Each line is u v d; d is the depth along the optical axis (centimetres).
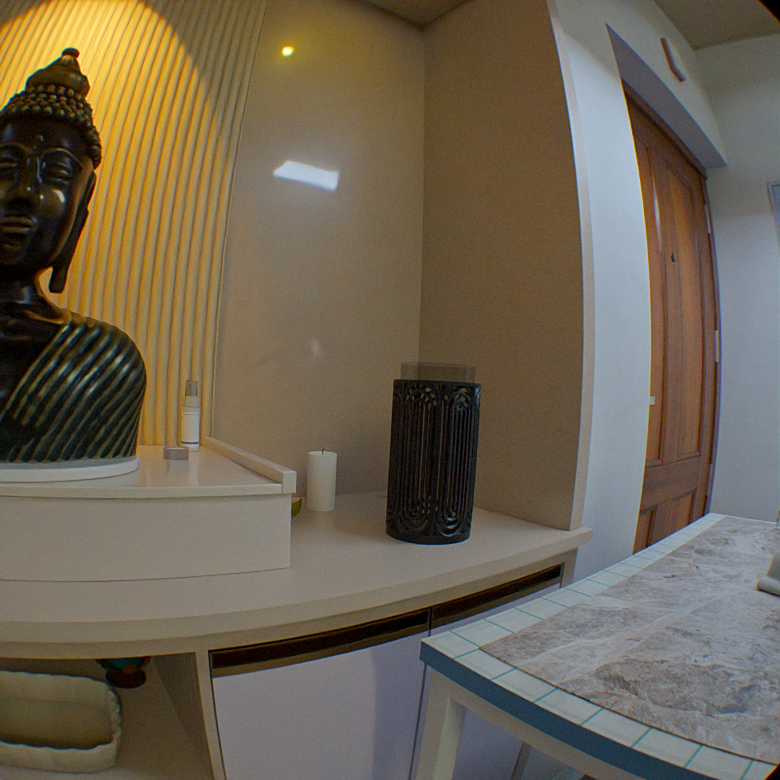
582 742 27.2
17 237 41.4
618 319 85.7
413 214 109.4
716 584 50.0
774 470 139.9
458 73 99.7
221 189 84.2
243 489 53.5
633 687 31.3
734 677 28.2
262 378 91.7
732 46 131.7
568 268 77.9
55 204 43.7
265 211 90.3
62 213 45.0
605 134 86.0
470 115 97.0
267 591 49.3
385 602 52.9
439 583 57.2
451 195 102.7
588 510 82.1
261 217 90.0
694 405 147.9
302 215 94.6
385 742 56.9
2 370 42.9
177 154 78.4
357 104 100.2
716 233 162.0
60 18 60.0
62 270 51.4
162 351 79.8
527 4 79.4
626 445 89.0
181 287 81.0
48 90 42.0
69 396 46.7
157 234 78.7
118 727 45.6
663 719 25.7
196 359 83.2
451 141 102.5
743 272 152.7
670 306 131.4
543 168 81.3
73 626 34.7
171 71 76.1
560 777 90.9
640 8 114.7
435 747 42.0
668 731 24.0
